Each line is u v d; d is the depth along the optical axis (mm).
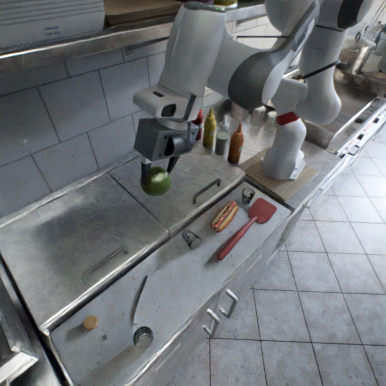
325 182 1547
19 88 704
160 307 717
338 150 1273
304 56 769
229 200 1015
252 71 406
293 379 1335
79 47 504
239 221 942
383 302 1637
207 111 1364
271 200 1022
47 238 812
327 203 2233
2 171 792
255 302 1609
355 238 1981
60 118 832
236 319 1534
